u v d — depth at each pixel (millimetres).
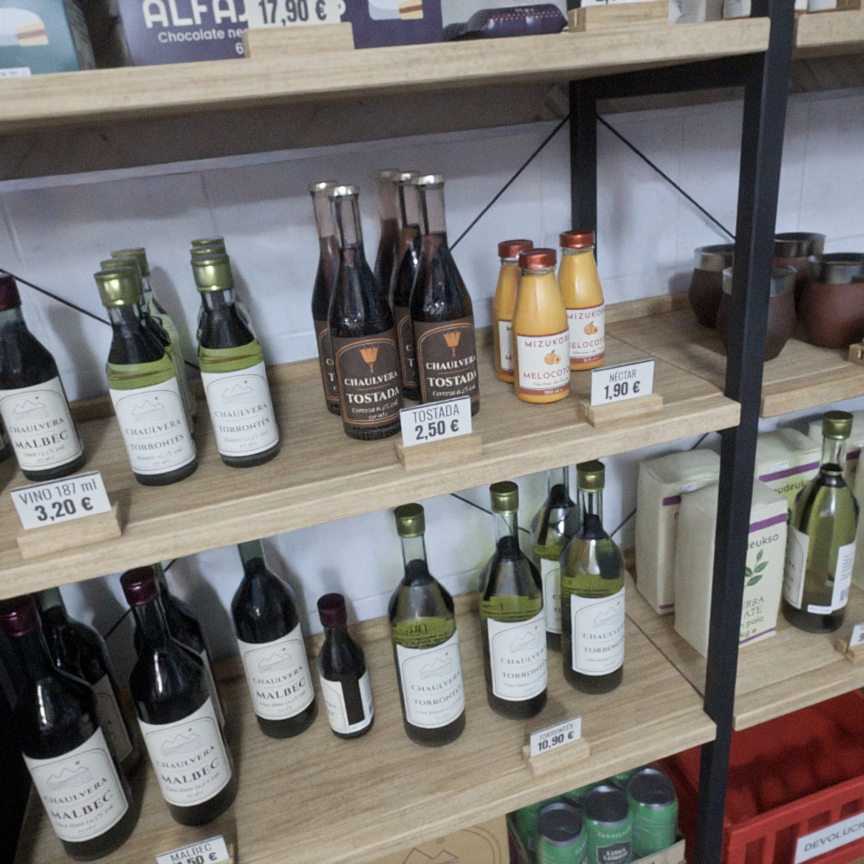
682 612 968
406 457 618
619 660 895
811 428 1074
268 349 883
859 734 1236
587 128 877
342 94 574
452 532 1057
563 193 927
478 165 882
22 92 438
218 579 971
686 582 939
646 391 685
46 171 750
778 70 586
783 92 594
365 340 649
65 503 558
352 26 547
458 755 843
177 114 639
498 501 786
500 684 862
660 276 1012
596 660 881
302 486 618
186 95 464
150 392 608
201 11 513
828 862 1044
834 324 779
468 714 899
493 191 899
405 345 750
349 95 610
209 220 813
